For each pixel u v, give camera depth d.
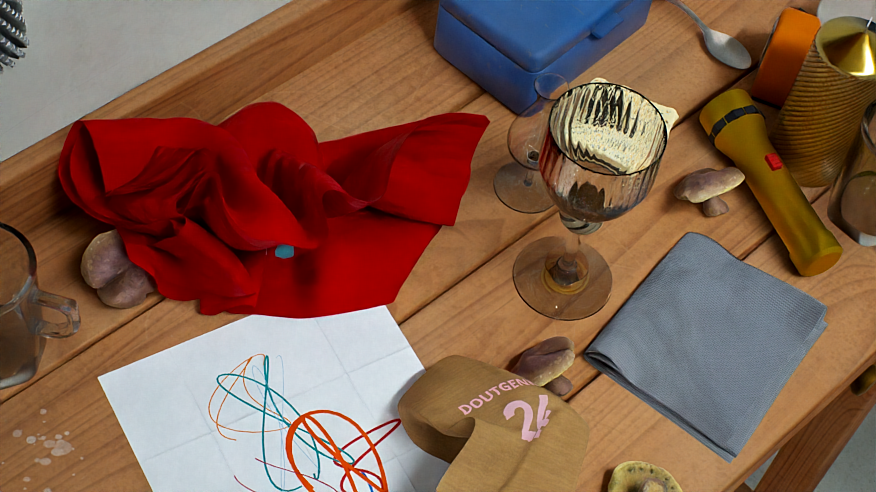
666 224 1.148
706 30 1.263
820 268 1.123
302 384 1.029
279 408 1.016
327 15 1.164
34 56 0.982
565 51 1.164
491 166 1.163
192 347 1.037
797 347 1.086
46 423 0.991
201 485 0.976
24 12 0.947
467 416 0.972
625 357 1.055
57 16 0.972
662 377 1.058
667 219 1.151
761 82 1.216
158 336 1.040
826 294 1.126
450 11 1.175
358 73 1.204
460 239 1.118
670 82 1.237
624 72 1.238
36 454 0.977
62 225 1.086
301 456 0.997
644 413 1.047
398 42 1.229
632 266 1.121
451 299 1.085
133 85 1.081
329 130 1.166
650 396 1.049
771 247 1.147
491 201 1.143
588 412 1.042
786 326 1.094
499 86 1.186
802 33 1.190
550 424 0.998
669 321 1.085
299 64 1.184
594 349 1.056
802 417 1.061
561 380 1.035
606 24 1.179
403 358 1.051
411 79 1.207
